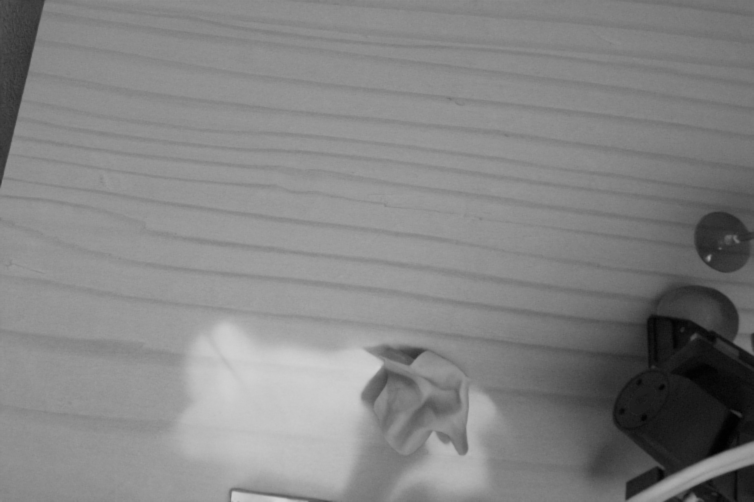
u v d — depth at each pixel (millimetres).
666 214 737
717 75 782
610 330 704
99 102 779
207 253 729
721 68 784
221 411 685
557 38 796
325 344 702
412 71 786
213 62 792
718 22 801
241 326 708
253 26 804
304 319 709
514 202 742
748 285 714
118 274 724
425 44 796
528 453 672
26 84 786
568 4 808
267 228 736
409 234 733
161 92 782
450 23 803
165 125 770
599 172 751
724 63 786
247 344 703
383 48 795
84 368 698
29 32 1323
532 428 678
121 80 786
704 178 748
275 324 708
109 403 688
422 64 789
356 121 770
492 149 759
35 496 664
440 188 747
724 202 740
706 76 782
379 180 750
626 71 784
